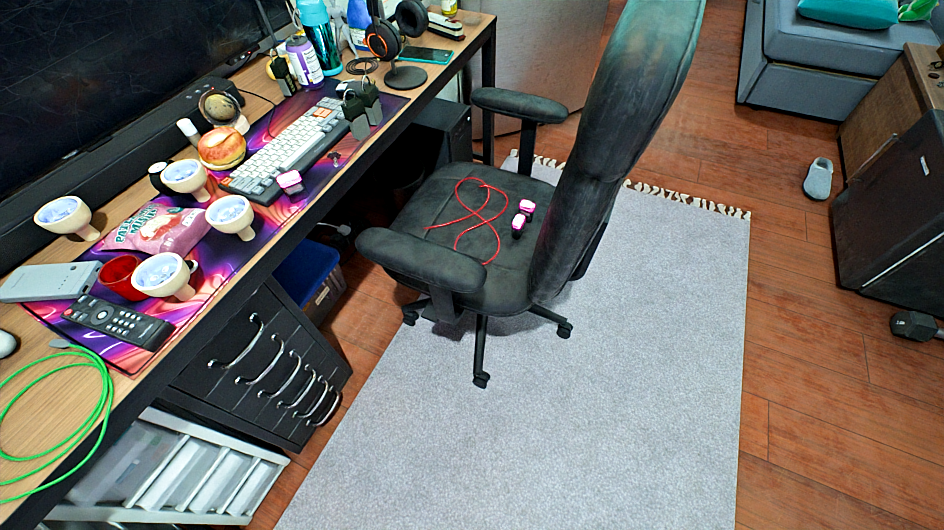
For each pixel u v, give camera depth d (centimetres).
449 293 80.6
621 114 41.8
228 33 97.1
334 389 116.9
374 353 131.6
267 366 81.7
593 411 118.2
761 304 139.7
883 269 126.9
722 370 125.0
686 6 44.6
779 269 148.6
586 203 54.5
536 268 72.1
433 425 116.8
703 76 233.1
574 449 112.0
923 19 177.2
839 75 183.2
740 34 264.3
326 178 79.4
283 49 106.9
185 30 88.1
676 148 193.2
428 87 100.6
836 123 202.7
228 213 66.1
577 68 186.2
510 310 90.1
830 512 102.3
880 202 133.5
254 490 108.1
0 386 54.6
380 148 90.2
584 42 177.0
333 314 141.0
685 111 212.0
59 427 51.4
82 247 70.1
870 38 171.4
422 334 134.8
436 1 164.0
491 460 110.8
